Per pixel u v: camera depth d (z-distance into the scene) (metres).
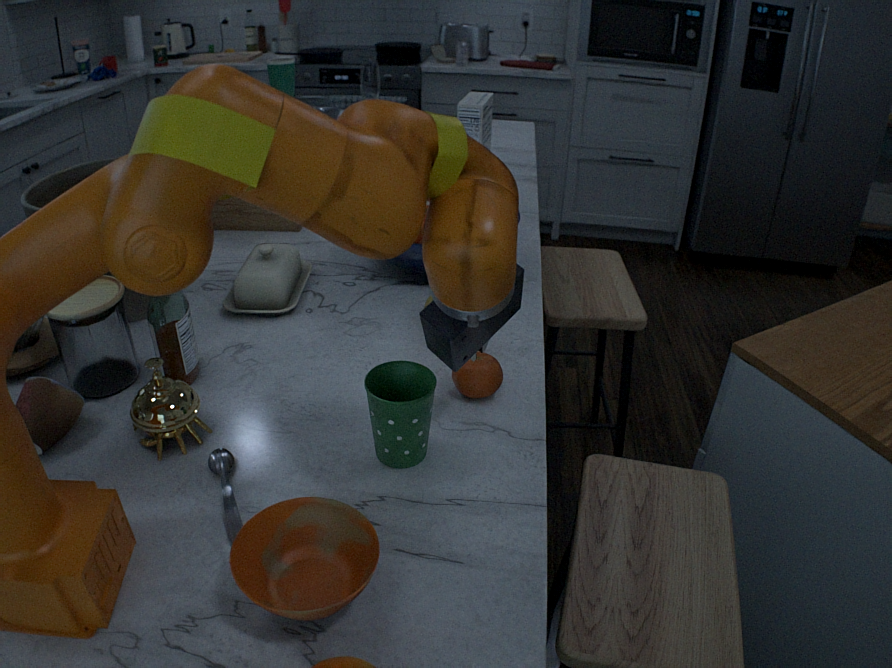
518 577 0.583
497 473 0.704
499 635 0.528
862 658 1.000
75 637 0.500
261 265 1.004
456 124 0.500
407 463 0.703
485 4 3.520
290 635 0.524
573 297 1.626
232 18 3.735
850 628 1.021
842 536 1.020
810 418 1.052
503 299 0.555
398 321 0.982
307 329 0.958
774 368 1.111
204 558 0.591
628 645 0.794
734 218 3.143
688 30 2.893
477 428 0.770
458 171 0.508
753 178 3.022
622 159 3.246
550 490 1.929
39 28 3.160
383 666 0.501
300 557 0.589
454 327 0.589
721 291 3.079
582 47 3.026
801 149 2.904
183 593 0.555
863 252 3.596
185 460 0.709
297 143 0.406
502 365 0.885
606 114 3.188
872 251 3.618
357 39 3.720
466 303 0.538
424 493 0.677
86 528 0.520
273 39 3.654
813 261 3.186
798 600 1.133
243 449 0.729
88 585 0.489
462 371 0.797
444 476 0.699
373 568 0.525
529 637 0.526
